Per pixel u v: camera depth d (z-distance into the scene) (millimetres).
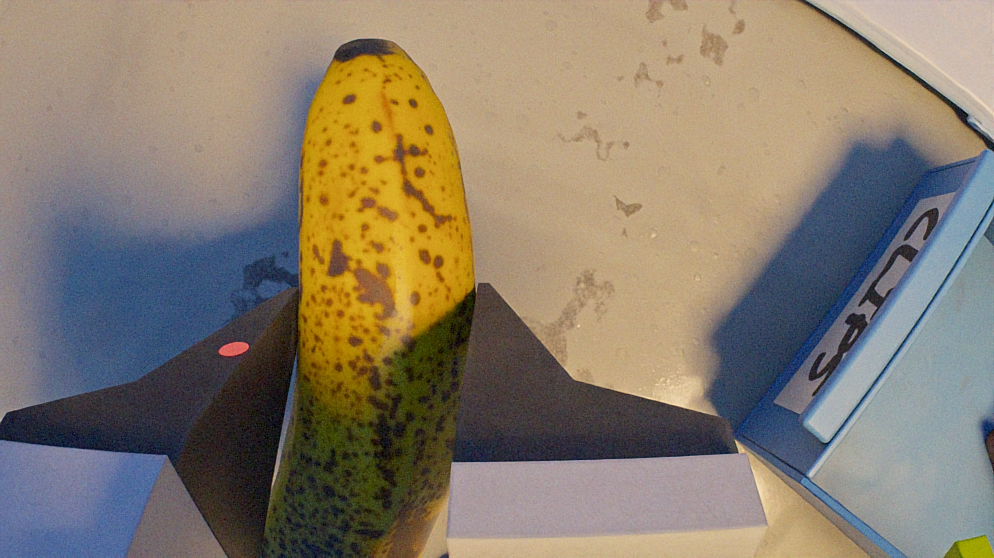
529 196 256
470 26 256
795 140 255
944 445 250
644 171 256
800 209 255
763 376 255
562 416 92
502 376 103
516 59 256
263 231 258
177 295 259
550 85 256
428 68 257
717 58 255
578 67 256
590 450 86
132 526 74
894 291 190
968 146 253
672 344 256
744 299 255
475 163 257
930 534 251
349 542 131
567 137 256
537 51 256
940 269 187
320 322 128
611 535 73
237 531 104
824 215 255
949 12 239
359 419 127
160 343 259
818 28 254
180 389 101
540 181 256
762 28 255
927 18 239
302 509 133
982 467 250
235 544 103
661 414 91
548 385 100
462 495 78
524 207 256
